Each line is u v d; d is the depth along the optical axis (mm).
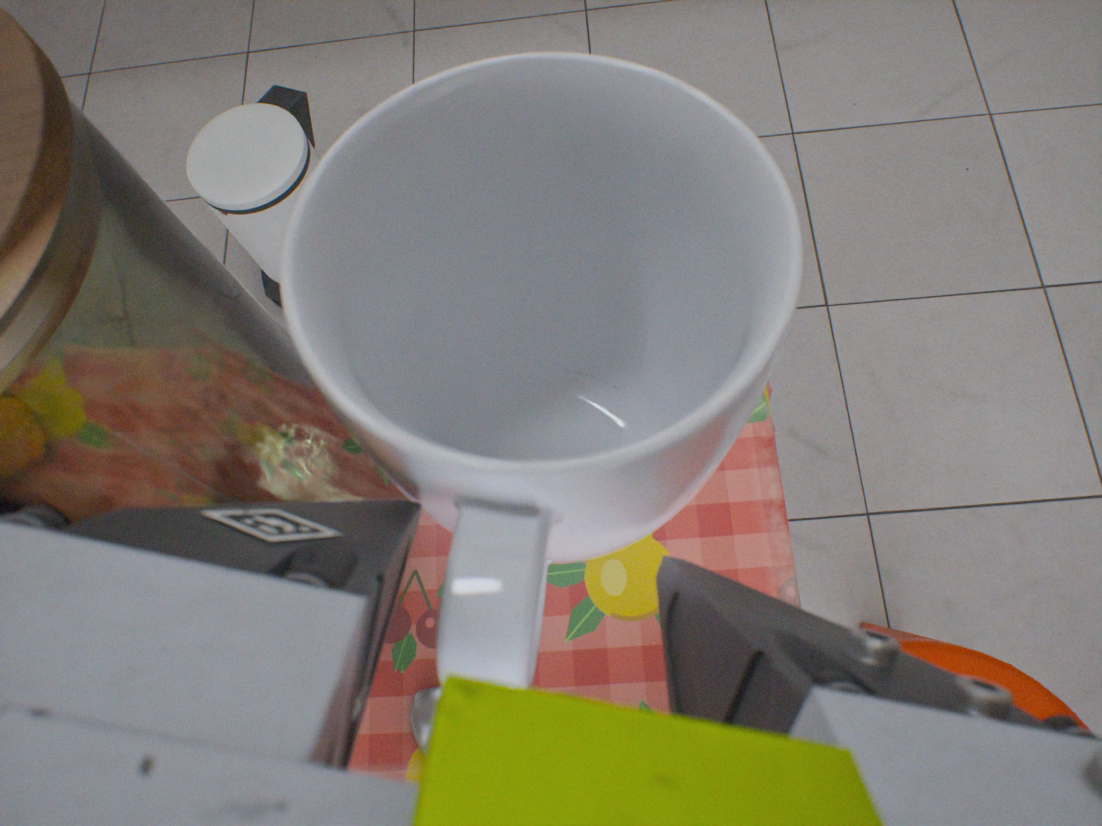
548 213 182
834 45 1395
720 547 376
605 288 199
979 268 1222
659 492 130
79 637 61
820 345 1204
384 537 107
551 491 117
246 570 79
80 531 78
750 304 141
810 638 104
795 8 1432
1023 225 1242
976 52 1361
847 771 52
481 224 180
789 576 368
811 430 1160
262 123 1101
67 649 60
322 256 140
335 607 72
